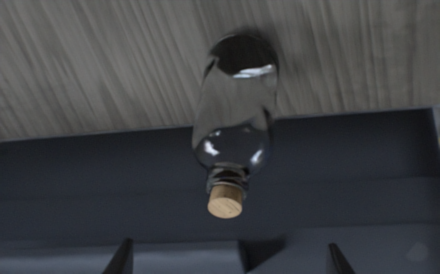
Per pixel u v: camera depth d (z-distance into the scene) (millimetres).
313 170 550
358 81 407
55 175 609
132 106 441
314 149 566
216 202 334
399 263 453
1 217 562
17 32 406
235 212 338
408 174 529
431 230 465
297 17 378
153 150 605
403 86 406
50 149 635
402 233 466
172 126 453
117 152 613
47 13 394
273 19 381
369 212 490
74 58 416
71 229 538
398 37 381
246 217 510
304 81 411
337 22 378
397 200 491
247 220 508
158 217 527
